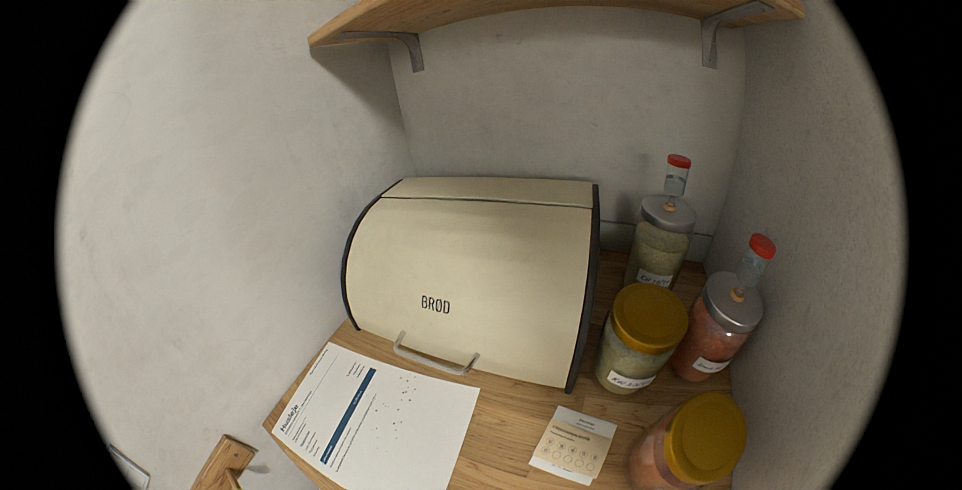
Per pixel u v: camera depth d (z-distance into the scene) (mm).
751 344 213
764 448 97
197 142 174
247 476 194
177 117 134
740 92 239
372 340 413
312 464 222
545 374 295
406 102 514
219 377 212
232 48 170
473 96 457
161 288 143
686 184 384
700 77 268
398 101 517
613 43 305
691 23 219
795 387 96
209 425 169
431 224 368
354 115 418
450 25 379
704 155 338
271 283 314
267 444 261
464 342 324
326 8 278
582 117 405
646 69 308
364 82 418
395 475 225
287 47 251
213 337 215
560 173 485
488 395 316
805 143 115
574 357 268
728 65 226
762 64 157
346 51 355
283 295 336
